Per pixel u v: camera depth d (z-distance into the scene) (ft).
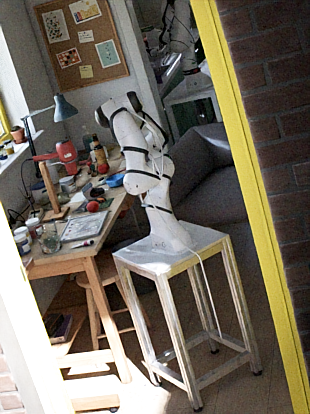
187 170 16.389
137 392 12.798
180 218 16.234
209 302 14.957
